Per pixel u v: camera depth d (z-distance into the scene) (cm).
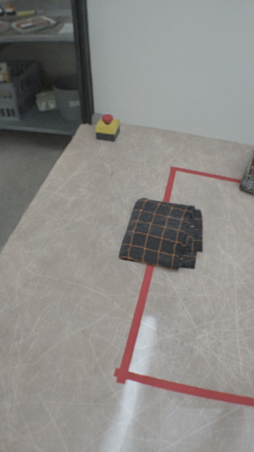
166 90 109.4
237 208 96.0
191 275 81.5
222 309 75.4
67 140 250.8
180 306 76.1
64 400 62.0
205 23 88.6
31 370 65.9
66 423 59.0
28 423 58.6
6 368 65.9
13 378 64.5
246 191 99.4
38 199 98.3
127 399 62.4
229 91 103.4
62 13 199.1
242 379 64.5
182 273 81.9
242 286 79.3
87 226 91.5
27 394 62.5
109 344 70.2
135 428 58.6
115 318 74.2
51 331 71.9
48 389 63.4
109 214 94.4
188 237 86.0
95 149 113.7
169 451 55.5
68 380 64.8
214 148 114.6
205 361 67.4
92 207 96.1
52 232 90.1
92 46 103.2
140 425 59.0
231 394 62.5
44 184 102.5
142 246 84.5
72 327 72.6
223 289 78.8
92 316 74.5
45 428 58.1
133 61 104.2
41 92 251.6
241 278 80.7
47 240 88.4
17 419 58.9
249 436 56.6
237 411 60.1
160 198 98.4
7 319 73.4
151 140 117.2
